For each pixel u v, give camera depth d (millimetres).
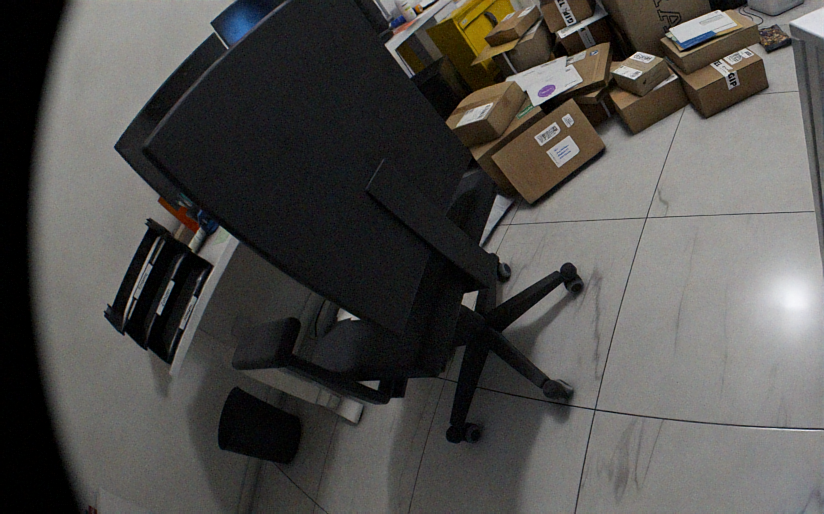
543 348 1003
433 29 1351
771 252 1096
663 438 839
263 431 695
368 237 439
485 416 897
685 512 741
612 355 972
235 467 643
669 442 833
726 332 977
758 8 1953
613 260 1148
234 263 819
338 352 535
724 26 1438
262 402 750
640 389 913
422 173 568
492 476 800
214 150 194
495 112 1210
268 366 303
